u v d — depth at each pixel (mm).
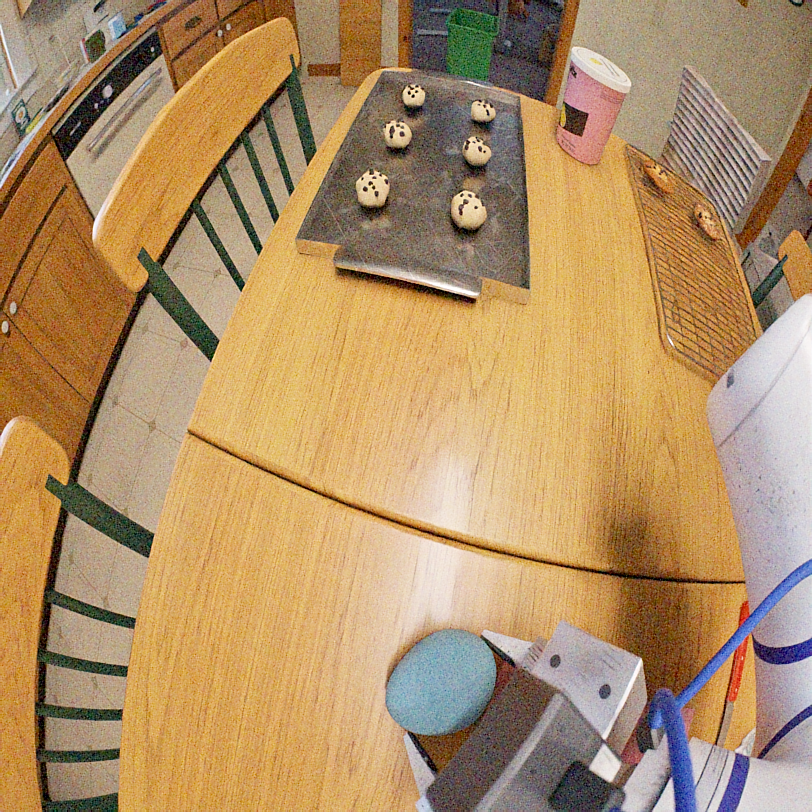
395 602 238
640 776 64
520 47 2510
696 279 381
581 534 256
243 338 321
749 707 156
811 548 53
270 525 256
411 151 437
